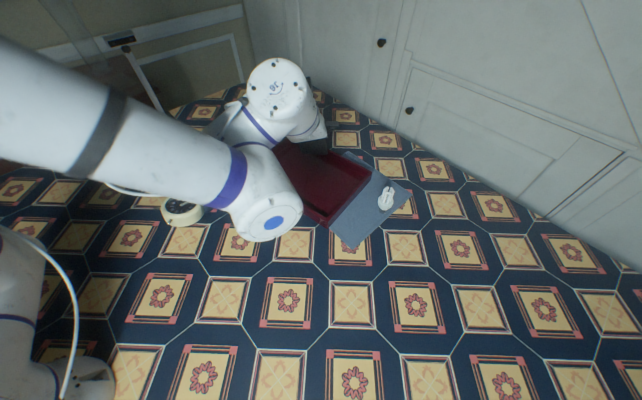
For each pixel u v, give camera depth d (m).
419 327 0.592
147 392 0.511
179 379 0.525
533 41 0.722
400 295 0.638
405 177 0.894
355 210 0.800
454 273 0.676
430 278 0.666
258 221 0.339
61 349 0.555
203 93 1.740
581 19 0.636
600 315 0.614
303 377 0.530
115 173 0.229
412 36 0.958
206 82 1.712
